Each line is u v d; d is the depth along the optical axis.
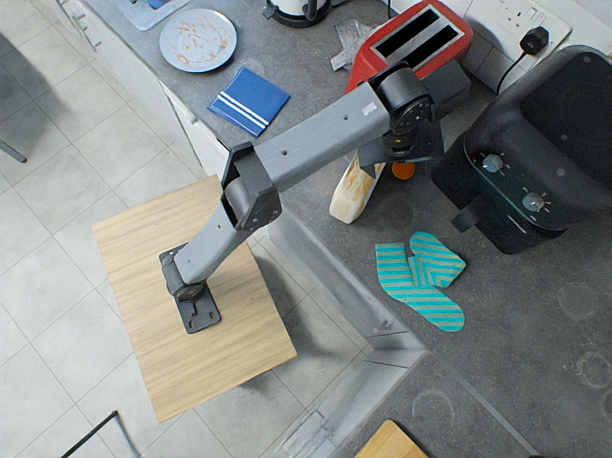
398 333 1.089
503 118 0.677
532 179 0.682
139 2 1.306
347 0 1.109
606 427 0.818
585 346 0.863
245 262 0.892
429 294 0.883
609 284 0.904
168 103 1.322
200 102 1.011
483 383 0.836
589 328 0.875
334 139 0.507
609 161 0.645
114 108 2.030
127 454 1.588
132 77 1.510
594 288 0.900
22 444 1.588
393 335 1.149
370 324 1.295
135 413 1.631
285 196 0.944
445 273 0.883
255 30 1.079
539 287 0.898
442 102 0.562
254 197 0.503
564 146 0.650
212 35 1.064
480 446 0.802
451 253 0.902
